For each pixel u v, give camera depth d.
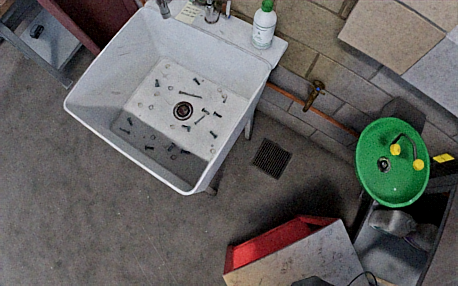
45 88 1.730
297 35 0.849
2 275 1.331
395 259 1.229
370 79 0.824
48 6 0.863
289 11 0.767
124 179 1.547
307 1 0.689
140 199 1.514
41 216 1.467
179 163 1.023
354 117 1.092
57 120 1.656
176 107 1.087
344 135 1.295
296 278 0.800
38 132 1.631
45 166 1.563
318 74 0.979
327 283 0.784
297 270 0.807
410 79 0.594
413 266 1.211
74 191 1.520
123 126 1.066
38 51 1.609
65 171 1.555
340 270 0.803
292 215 1.491
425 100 0.727
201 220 1.484
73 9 0.990
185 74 1.132
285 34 0.885
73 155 1.586
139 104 1.093
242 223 1.480
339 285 0.788
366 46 0.600
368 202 1.505
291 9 0.754
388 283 1.185
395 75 0.728
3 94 1.724
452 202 0.673
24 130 1.635
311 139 1.600
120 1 1.233
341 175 1.555
